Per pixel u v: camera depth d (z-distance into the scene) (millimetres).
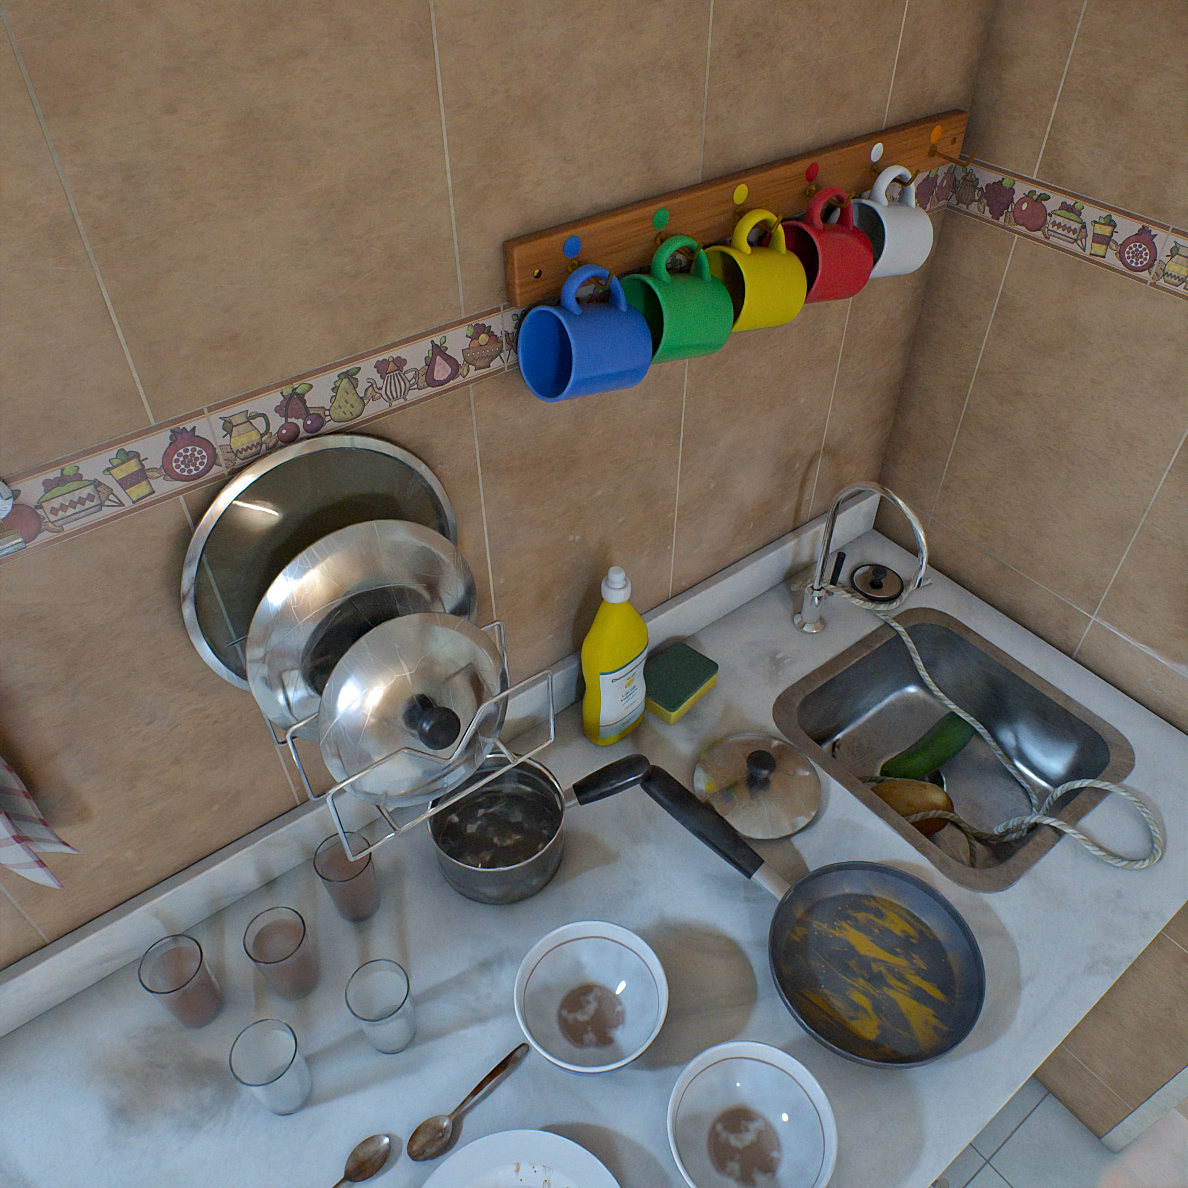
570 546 995
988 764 1223
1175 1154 1549
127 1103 809
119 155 536
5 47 475
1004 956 906
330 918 938
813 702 1172
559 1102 812
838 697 1210
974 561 1266
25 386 574
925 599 1272
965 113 974
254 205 600
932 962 898
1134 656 1126
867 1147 784
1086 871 972
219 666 750
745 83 793
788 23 785
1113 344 986
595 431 920
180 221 577
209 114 554
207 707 809
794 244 926
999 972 895
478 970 899
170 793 837
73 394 595
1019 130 968
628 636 994
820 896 948
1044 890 957
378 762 666
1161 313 932
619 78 714
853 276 897
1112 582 1108
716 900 952
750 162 848
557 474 921
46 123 505
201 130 556
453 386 781
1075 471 1086
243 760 871
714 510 1127
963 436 1194
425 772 737
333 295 669
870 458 1296
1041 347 1054
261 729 864
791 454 1164
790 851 993
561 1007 860
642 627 1011
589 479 954
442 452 814
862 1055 836
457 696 734
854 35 839
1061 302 1012
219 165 573
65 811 775
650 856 989
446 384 776
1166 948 1275
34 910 813
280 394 686
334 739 694
